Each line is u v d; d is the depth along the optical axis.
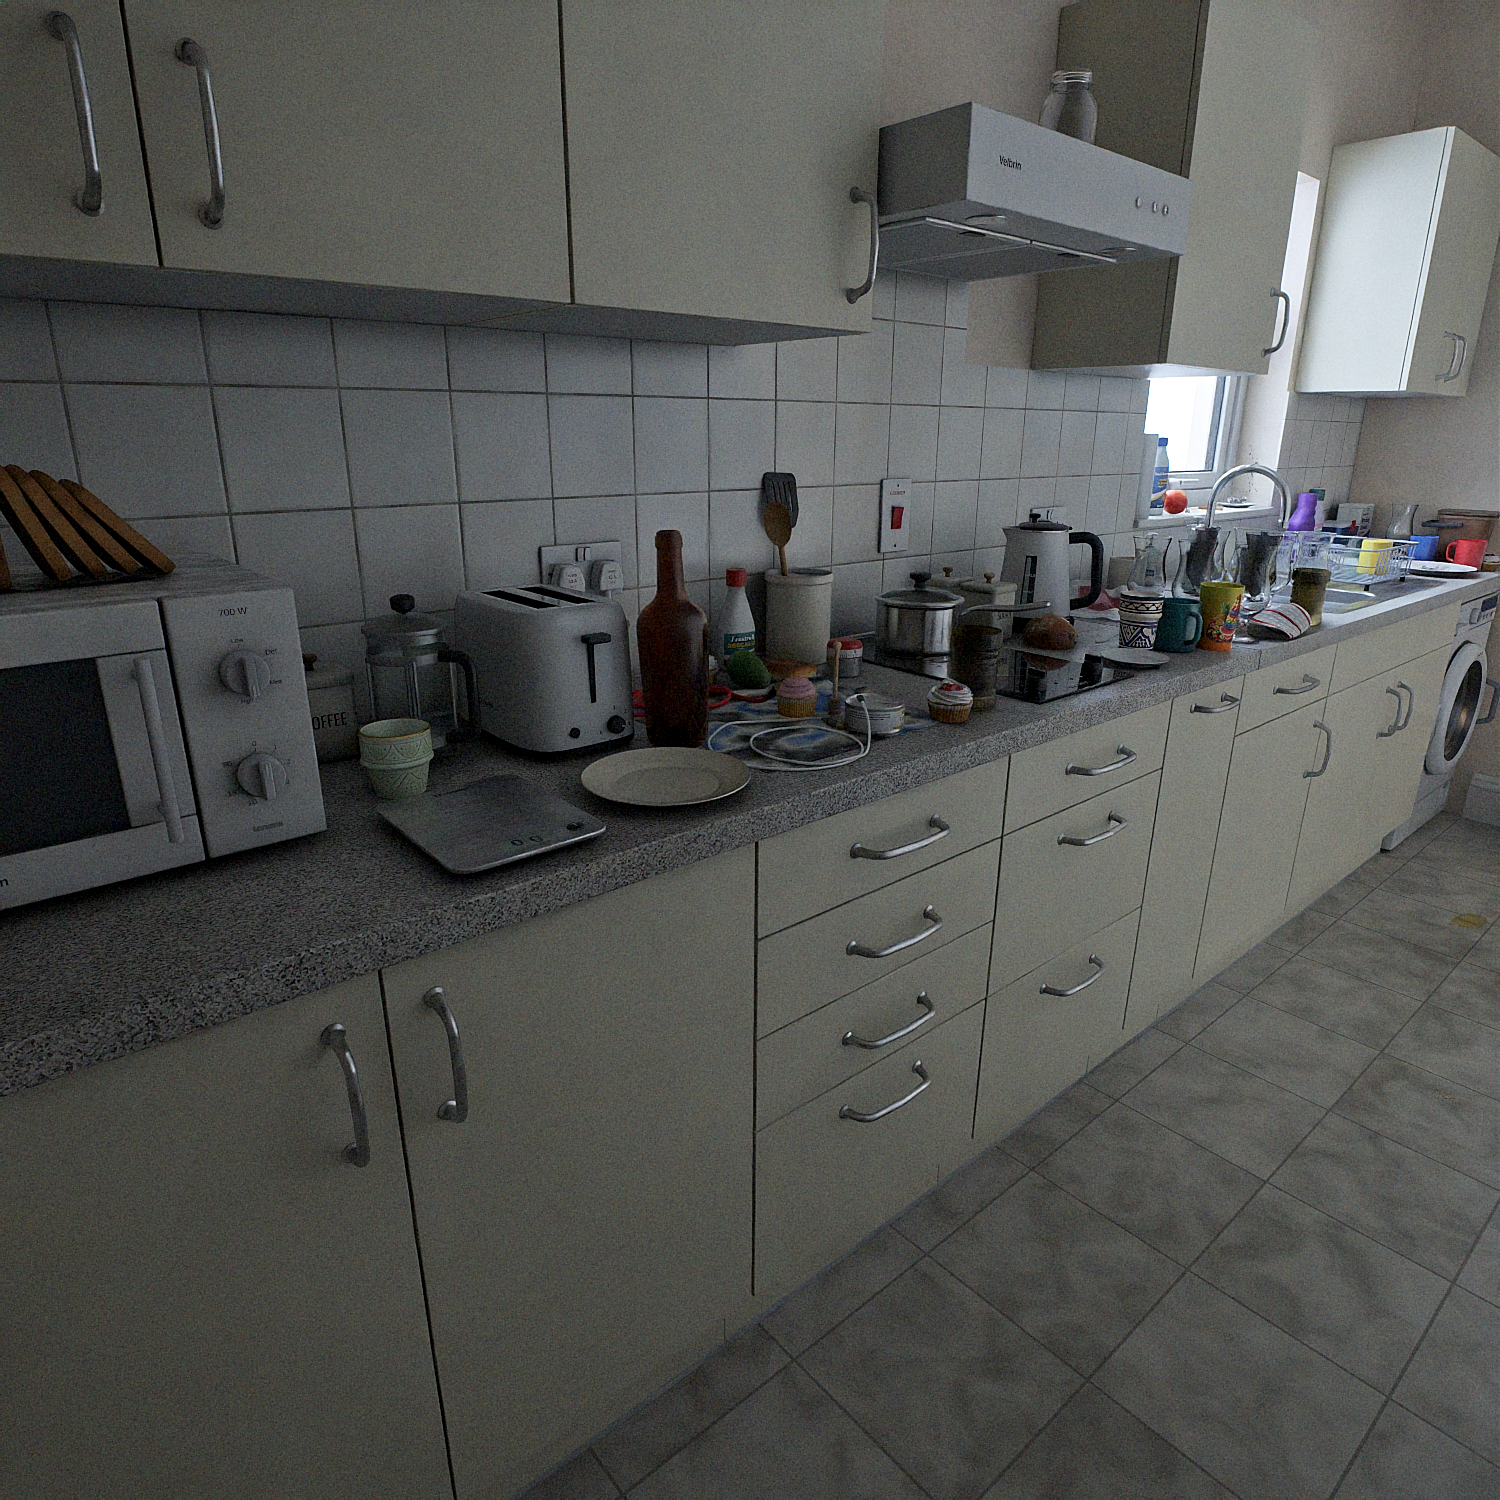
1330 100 2.776
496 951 0.934
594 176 1.071
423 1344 0.994
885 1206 1.657
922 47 1.739
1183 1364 1.423
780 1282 1.507
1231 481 3.210
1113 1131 1.907
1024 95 1.942
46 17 0.744
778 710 1.446
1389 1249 1.624
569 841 0.959
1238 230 1.997
